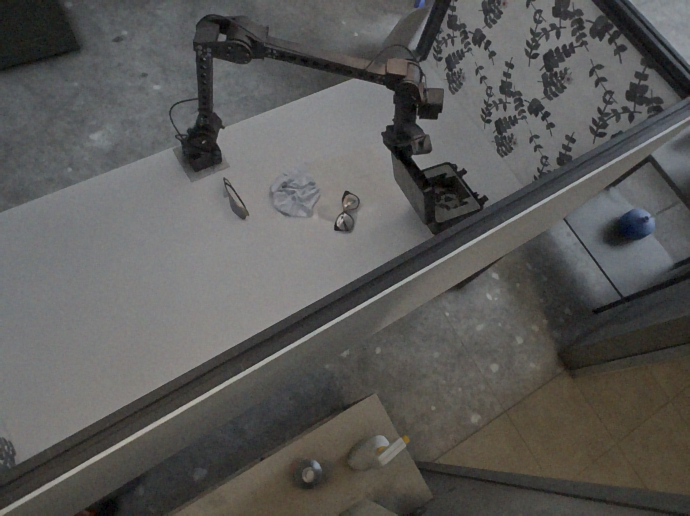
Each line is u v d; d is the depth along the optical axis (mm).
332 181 1587
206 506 1185
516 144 1653
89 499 1008
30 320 1271
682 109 1039
